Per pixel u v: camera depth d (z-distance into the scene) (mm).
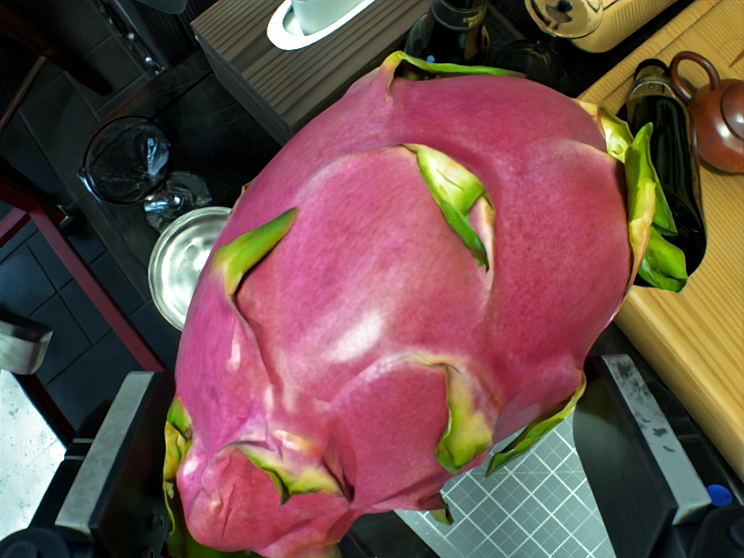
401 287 79
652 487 77
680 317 432
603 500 96
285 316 81
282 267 83
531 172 90
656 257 137
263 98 419
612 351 493
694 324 432
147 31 507
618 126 123
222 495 80
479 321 82
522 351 87
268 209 90
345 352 79
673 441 82
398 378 79
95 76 1221
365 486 87
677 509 72
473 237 76
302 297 81
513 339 86
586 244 92
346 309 79
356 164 85
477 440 86
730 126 403
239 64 422
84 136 1285
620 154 124
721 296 436
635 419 87
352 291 79
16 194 977
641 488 81
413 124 91
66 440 530
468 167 84
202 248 389
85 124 1290
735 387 425
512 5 540
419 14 430
